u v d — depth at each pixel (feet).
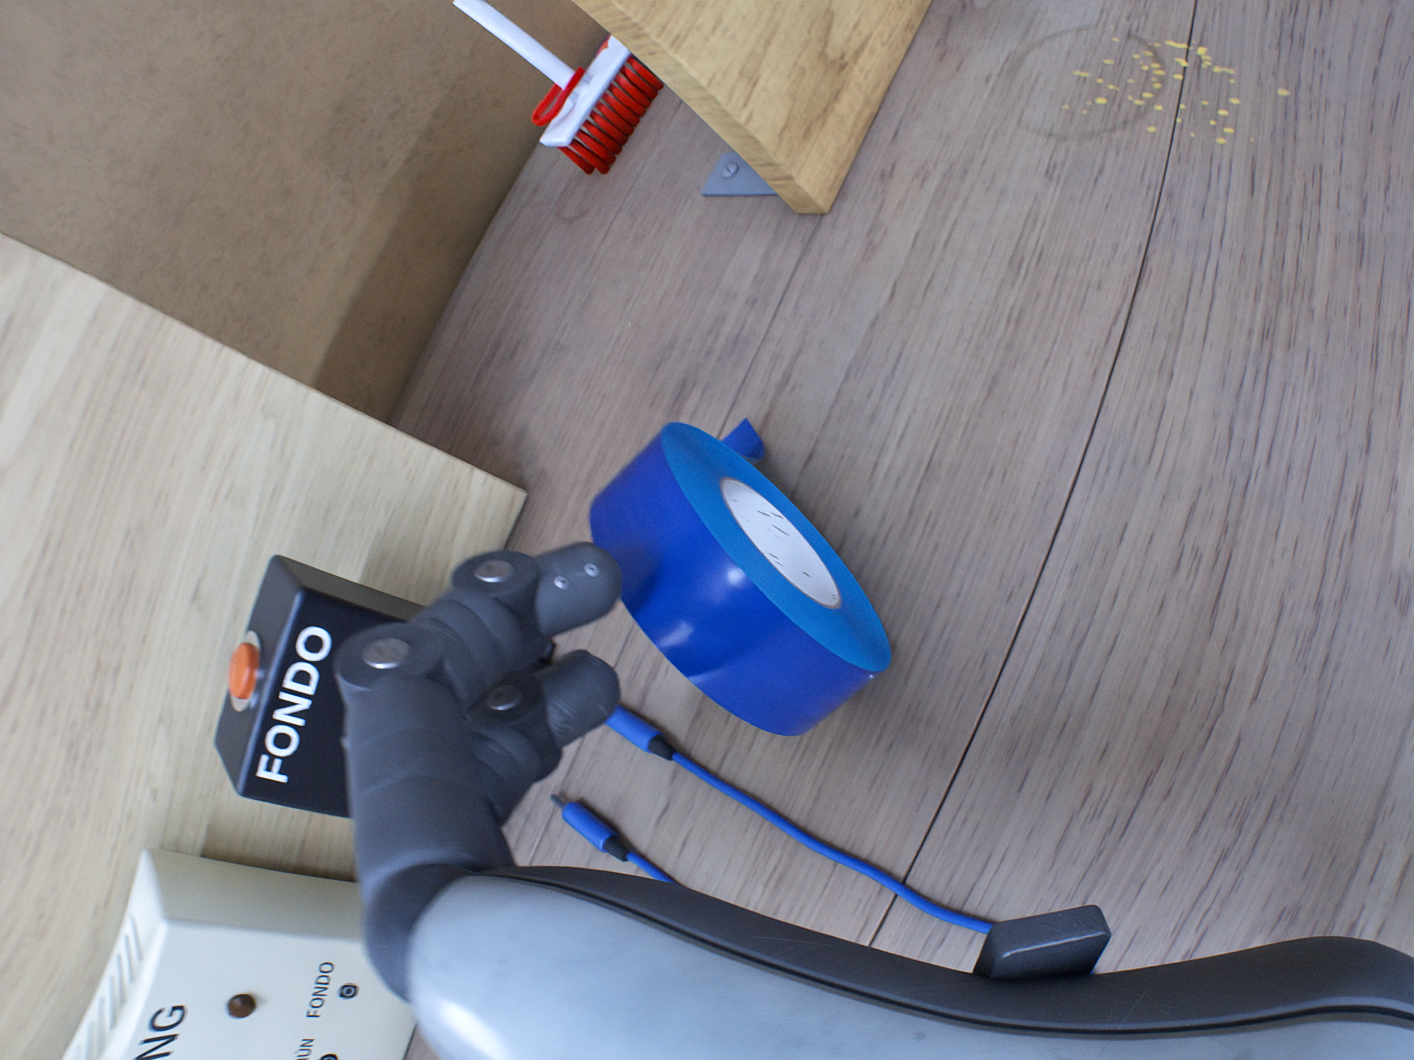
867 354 1.054
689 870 0.946
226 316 1.455
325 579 0.972
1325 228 0.725
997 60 1.095
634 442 1.256
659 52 0.911
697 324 1.266
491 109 1.765
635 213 1.482
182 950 0.796
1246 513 0.713
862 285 1.098
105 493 0.840
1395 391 0.637
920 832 0.805
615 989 0.250
